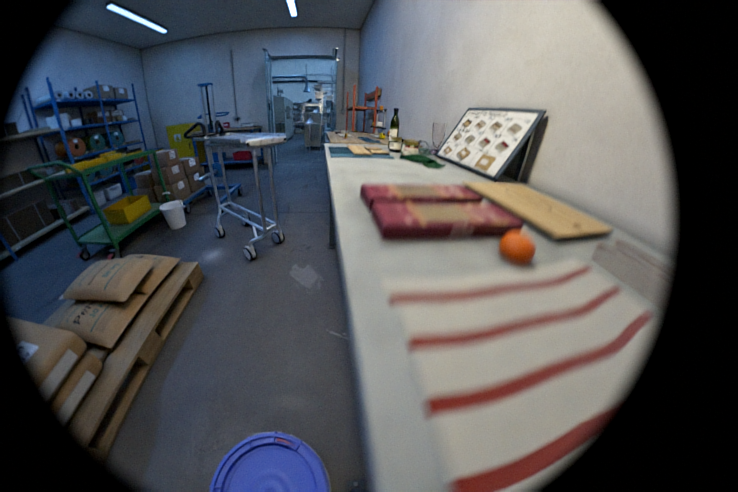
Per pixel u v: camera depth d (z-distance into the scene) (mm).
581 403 82
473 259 252
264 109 4017
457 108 1046
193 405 605
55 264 1170
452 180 615
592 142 394
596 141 382
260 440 399
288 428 585
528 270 224
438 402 108
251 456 370
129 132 3219
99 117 2299
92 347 599
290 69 11868
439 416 99
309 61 11717
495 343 142
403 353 144
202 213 2203
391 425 98
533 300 179
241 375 754
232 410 618
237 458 354
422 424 97
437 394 113
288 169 4081
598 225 312
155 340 765
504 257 253
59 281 1021
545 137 553
